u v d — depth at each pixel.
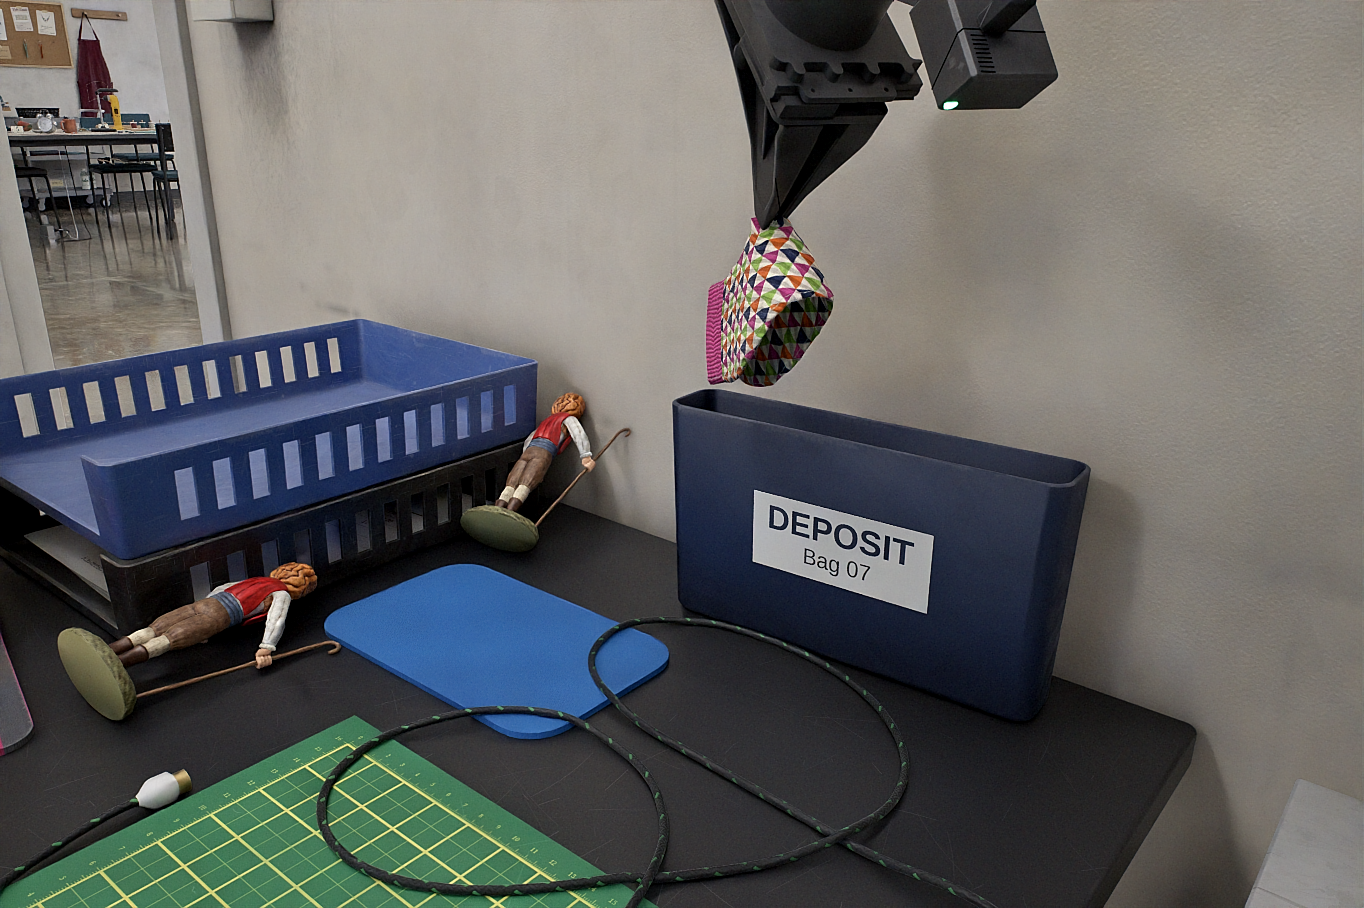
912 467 0.583
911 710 0.609
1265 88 0.510
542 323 0.885
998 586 0.574
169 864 0.476
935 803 0.529
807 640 0.664
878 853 0.485
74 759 0.555
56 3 9.331
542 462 0.823
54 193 9.234
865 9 0.448
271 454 0.686
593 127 0.793
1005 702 0.593
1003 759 0.565
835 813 0.520
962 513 0.574
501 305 0.913
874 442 0.646
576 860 0.482
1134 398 0.586
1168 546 0.595
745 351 0.538
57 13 9.358
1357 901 0.417
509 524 0.776
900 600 0.613
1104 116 0.559
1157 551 0.600
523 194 0.860
